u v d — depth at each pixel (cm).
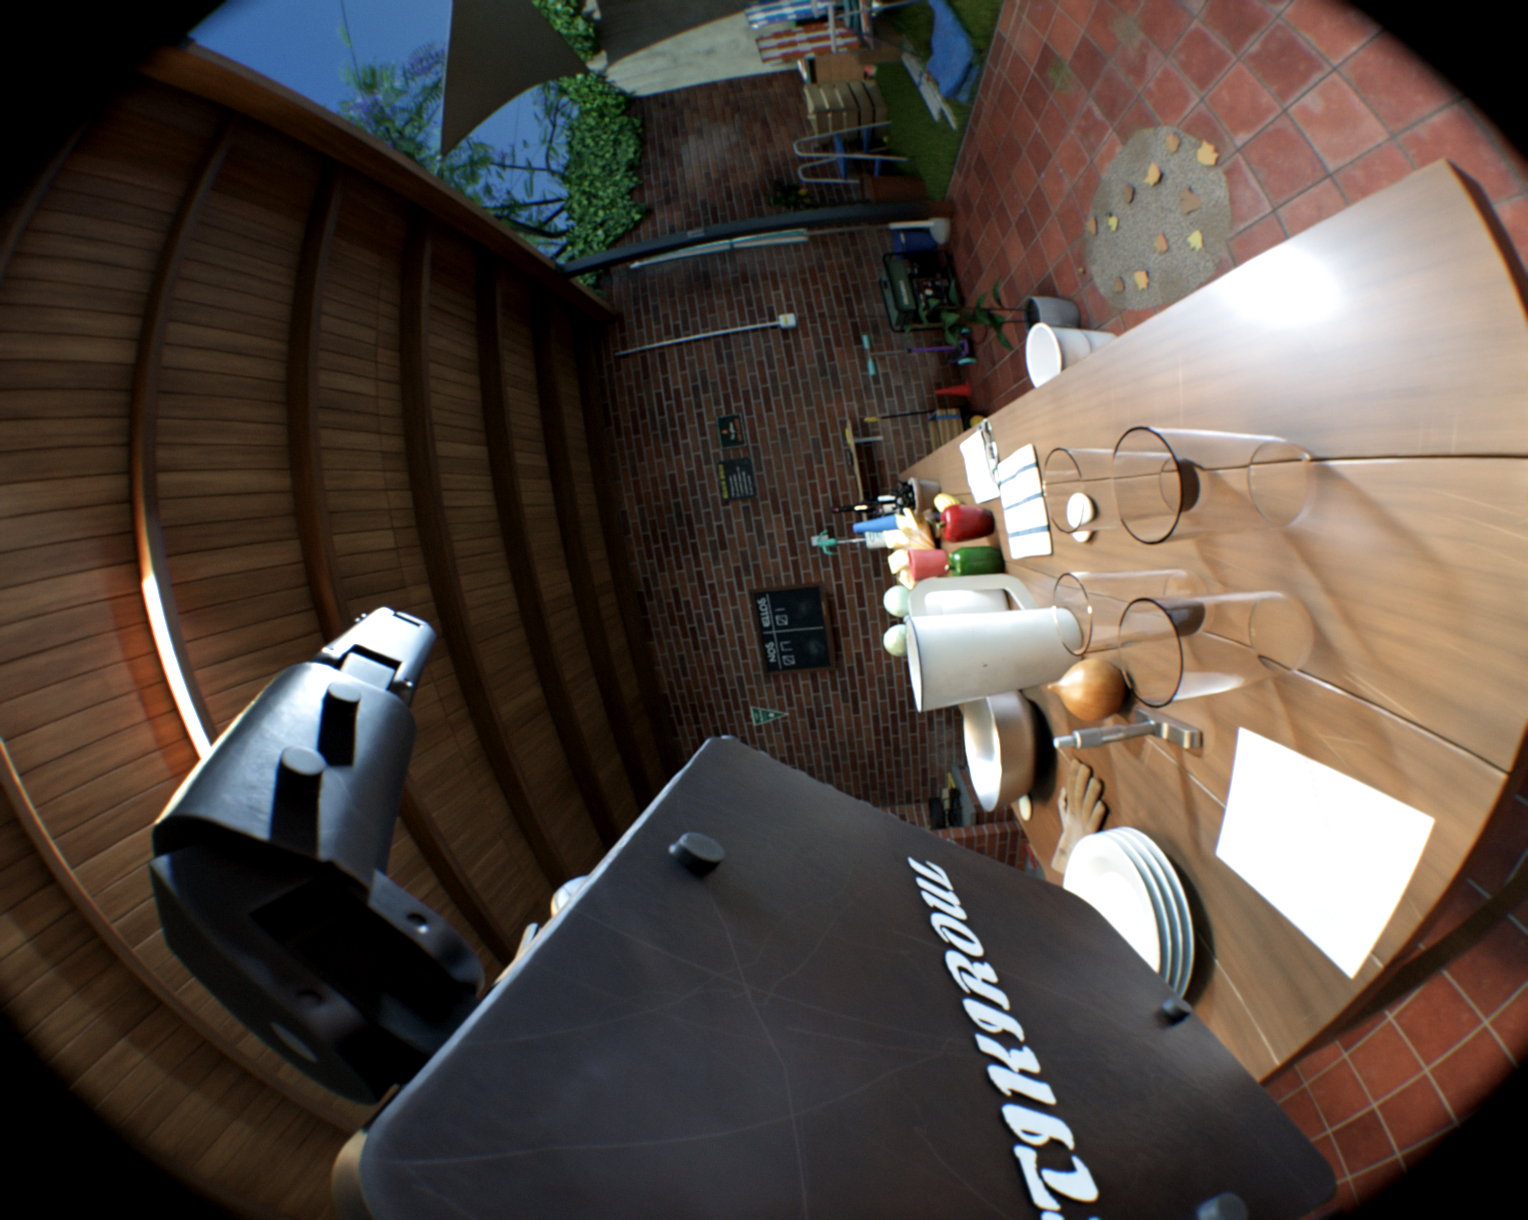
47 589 42.8
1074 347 132.4
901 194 257.6
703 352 352.6
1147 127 62.3
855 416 353.1
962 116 146.2
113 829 49.2
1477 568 8.8
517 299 262.1
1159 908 29.8
